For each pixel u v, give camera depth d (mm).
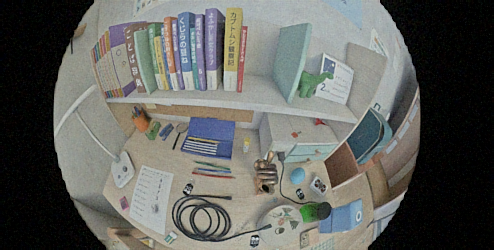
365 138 258
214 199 283
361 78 181
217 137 461
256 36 268
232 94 237
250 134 513
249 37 272
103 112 370
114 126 499
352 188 671
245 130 531
